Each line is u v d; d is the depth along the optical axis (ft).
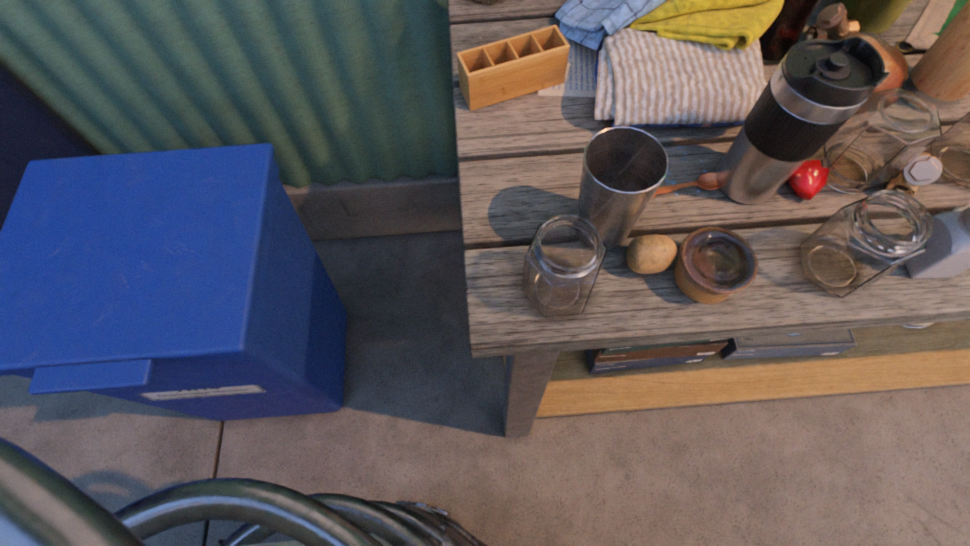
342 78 3.300
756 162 1.747
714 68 1.963
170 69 3.158
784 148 1.638
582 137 2.103
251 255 2.495
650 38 2.051
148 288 2.428
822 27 2.192
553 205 1.960
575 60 2.297
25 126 3.281
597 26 2.105
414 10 2.885
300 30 2.927
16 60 2.992
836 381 3.438
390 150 3.948
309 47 3.038
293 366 3.056
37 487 0.370
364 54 3.142
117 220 2.604
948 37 1.940
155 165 2.755
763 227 1.958
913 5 2.398
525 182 2.011
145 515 1.027
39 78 3.126
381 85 3.382
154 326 2.341
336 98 3.432
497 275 1.835
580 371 3.514
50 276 2.471
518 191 1.993
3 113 3.173
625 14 2.058
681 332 1.733
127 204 2.647
